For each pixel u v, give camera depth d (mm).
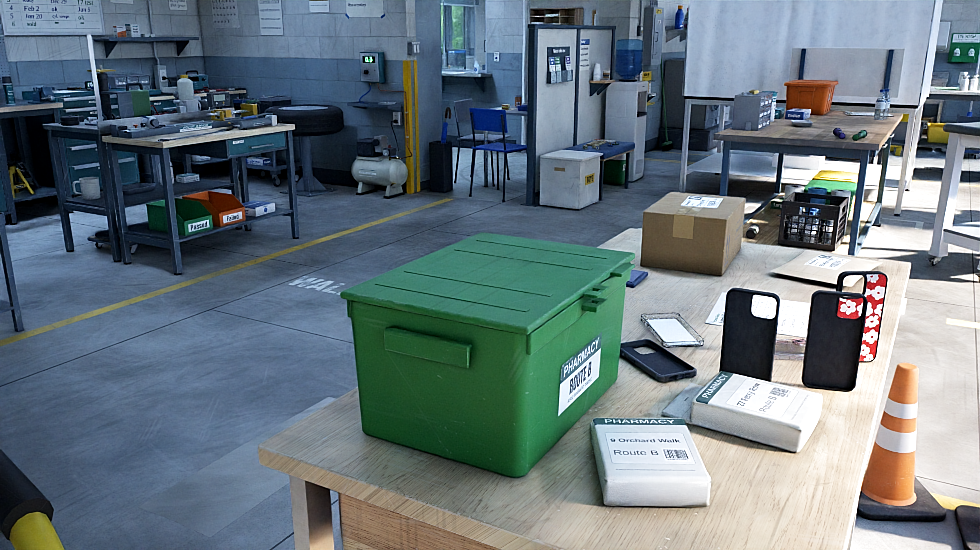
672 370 1358
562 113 7193
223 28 8031
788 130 4913
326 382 3401
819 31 6427
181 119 5419
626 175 7618
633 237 2252
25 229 6030
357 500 1127
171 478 2667
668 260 1936
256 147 5259
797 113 5499
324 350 3744
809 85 5766
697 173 8489
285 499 2548
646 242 1949
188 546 2315
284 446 1111
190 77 7827
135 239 5024
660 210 1940
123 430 2988
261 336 3915
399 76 7128
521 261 1218
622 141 7882
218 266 5085
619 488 959
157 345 3800
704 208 1963
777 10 6548
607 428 1072
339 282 4764
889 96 6016
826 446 1114
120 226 5053
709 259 1892
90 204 5209
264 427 3013
